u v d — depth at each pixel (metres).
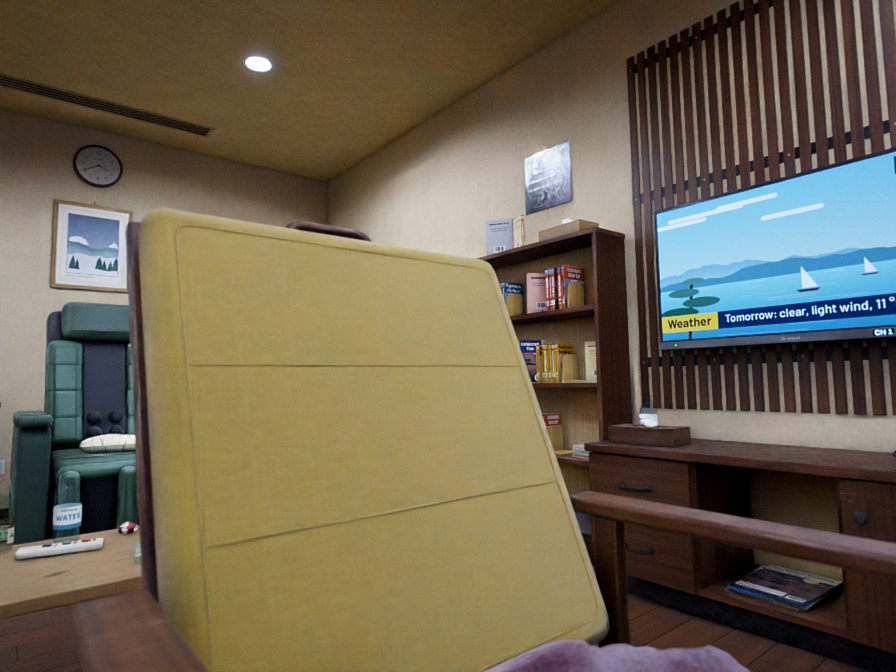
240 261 0.701
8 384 3.332
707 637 1.639
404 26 2.693
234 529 0.557
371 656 0.579
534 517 0.793
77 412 2.886
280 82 3.175
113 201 3.750
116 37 2.739
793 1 1.963
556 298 2.527
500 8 2.574
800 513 1.865
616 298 2.377
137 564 1.292
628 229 2.454
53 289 3.506
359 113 3.558
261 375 0.648
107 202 3.727
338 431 0.674
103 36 2.730
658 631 1.683
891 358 1.709
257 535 0.567
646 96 2.411
